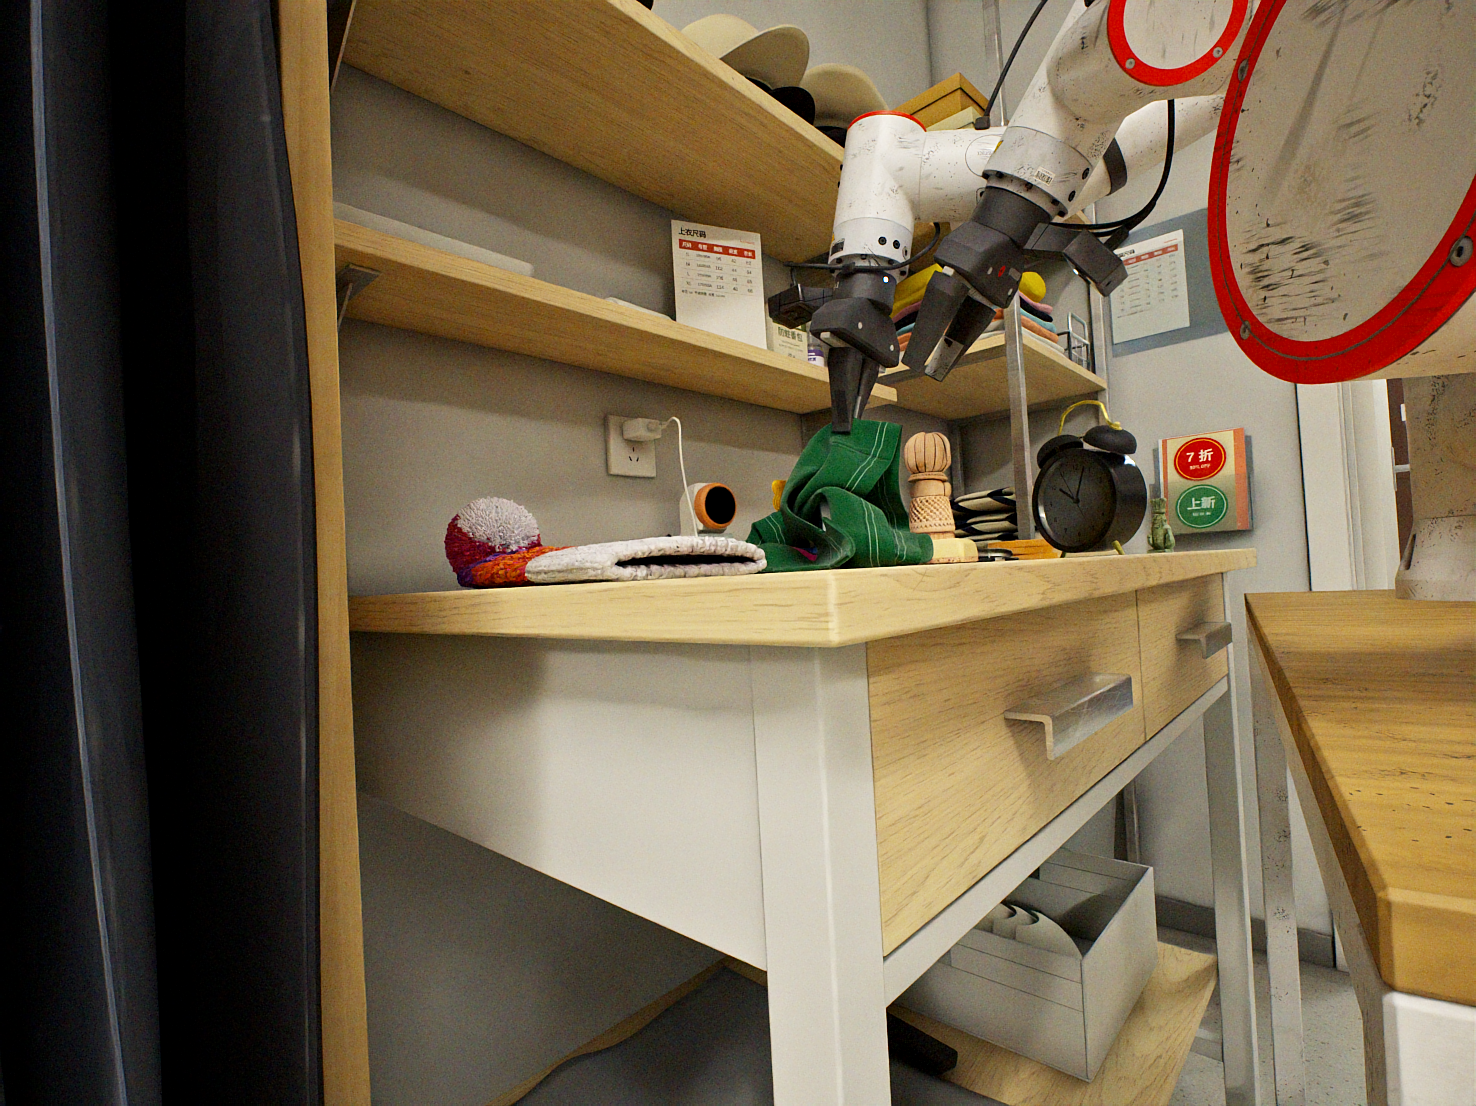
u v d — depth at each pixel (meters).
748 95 0.884
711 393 1.184
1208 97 0.667
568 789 0.387
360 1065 0.338
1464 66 0.136
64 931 0.240
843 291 0.687
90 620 0.194
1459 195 0.139
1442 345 0.155
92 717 0.191
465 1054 0.828
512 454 0.917
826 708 0.270
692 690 0.319
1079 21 0.484
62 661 0.243
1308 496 1.369
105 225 0.230
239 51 0.253
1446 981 0.104
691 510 1.002
